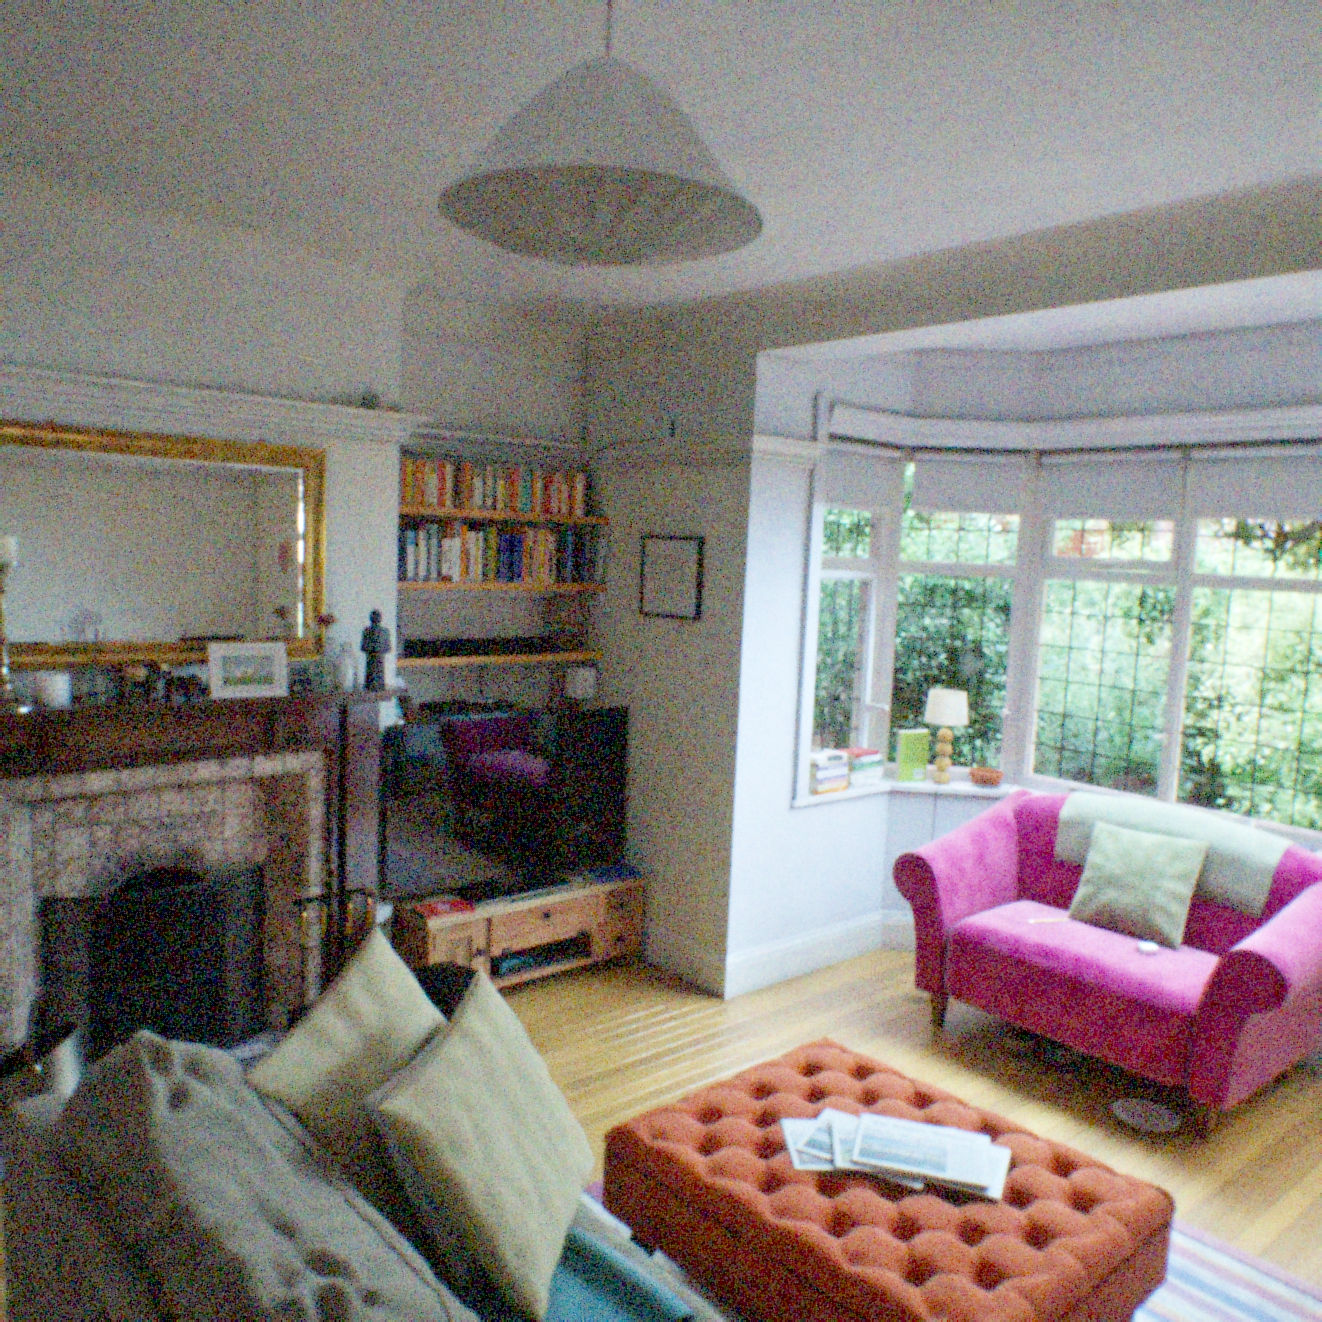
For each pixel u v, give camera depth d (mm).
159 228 3267
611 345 4676
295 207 3134
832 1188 2343
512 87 2238
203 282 3395
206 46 2108
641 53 2058
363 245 3516
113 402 3242
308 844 3744
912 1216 2222
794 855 4482
